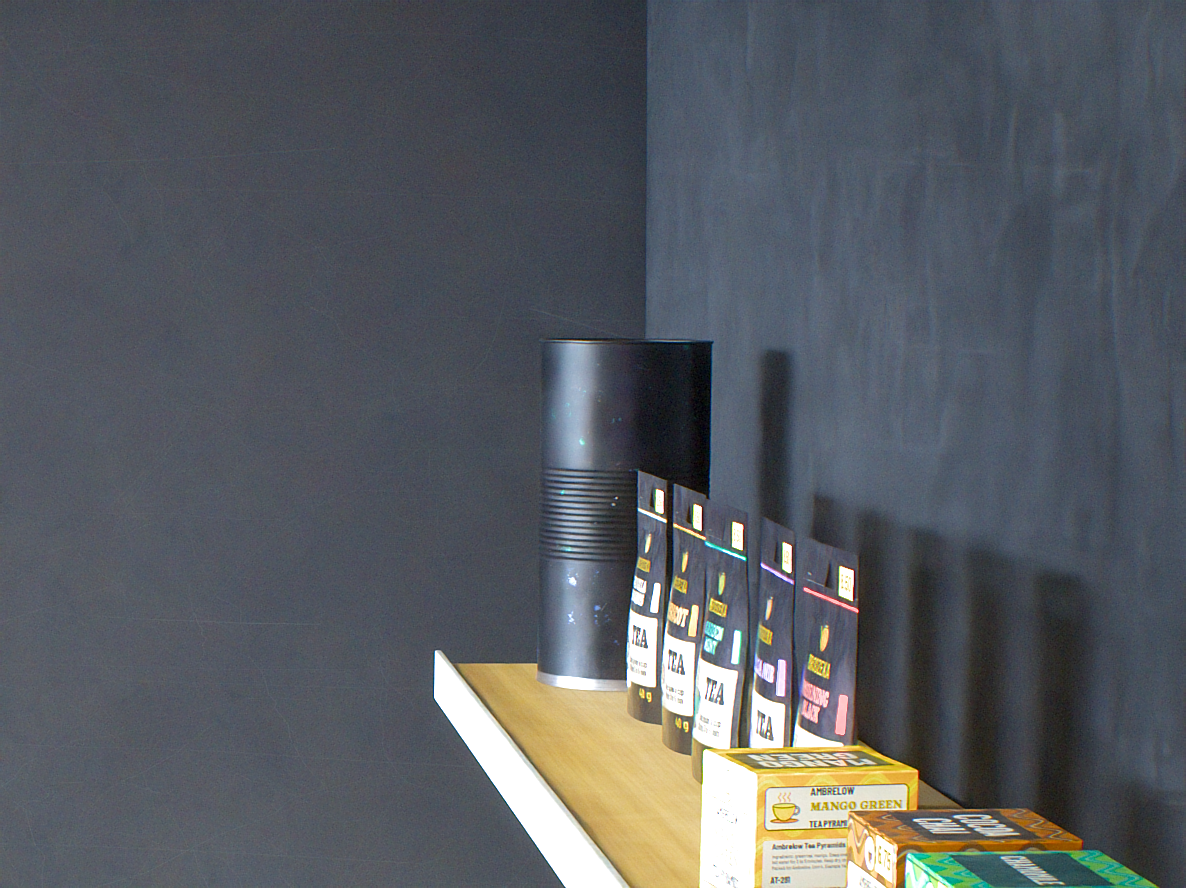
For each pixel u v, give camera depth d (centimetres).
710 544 151.0
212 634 236.7
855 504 164.9
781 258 183.9
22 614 236.1
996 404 136.6
